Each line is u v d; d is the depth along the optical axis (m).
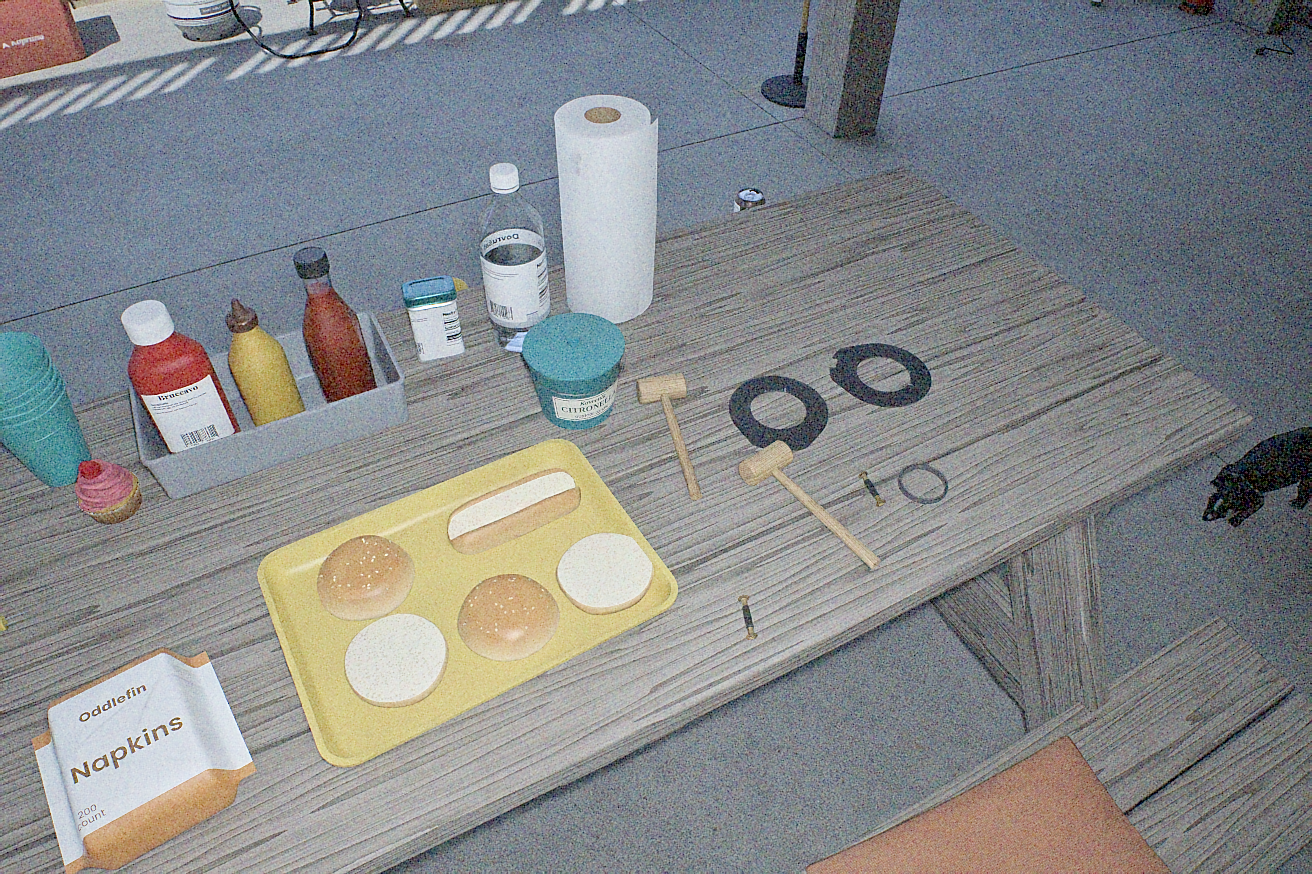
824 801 1.529
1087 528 1.101
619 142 1.048
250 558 0.949
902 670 1.710
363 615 0.886
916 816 1.048
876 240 1.399
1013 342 1.227
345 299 2.505
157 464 0.953
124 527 0.974
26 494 1.007
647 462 1.057
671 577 0.905
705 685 0.854
